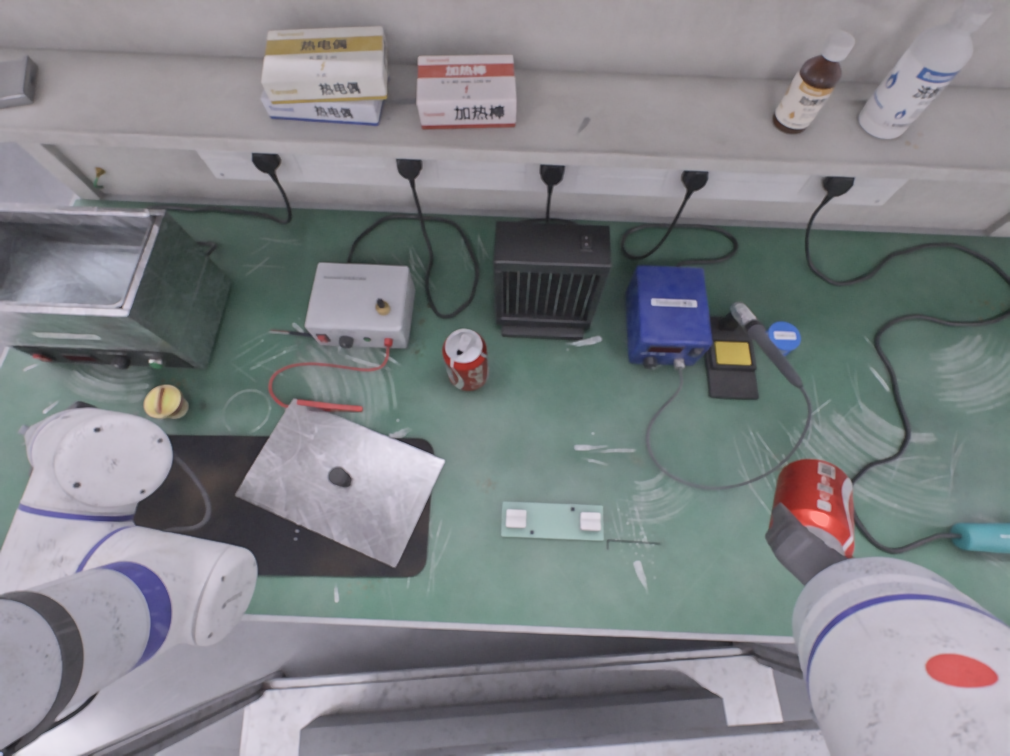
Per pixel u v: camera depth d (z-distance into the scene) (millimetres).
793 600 690
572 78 658
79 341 705
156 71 652
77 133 604
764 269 887
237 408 779
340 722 1118
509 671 1233
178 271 715
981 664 183
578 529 714
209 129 617
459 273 874
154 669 1344
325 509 718
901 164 605
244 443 754
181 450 749
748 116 638
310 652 1364
